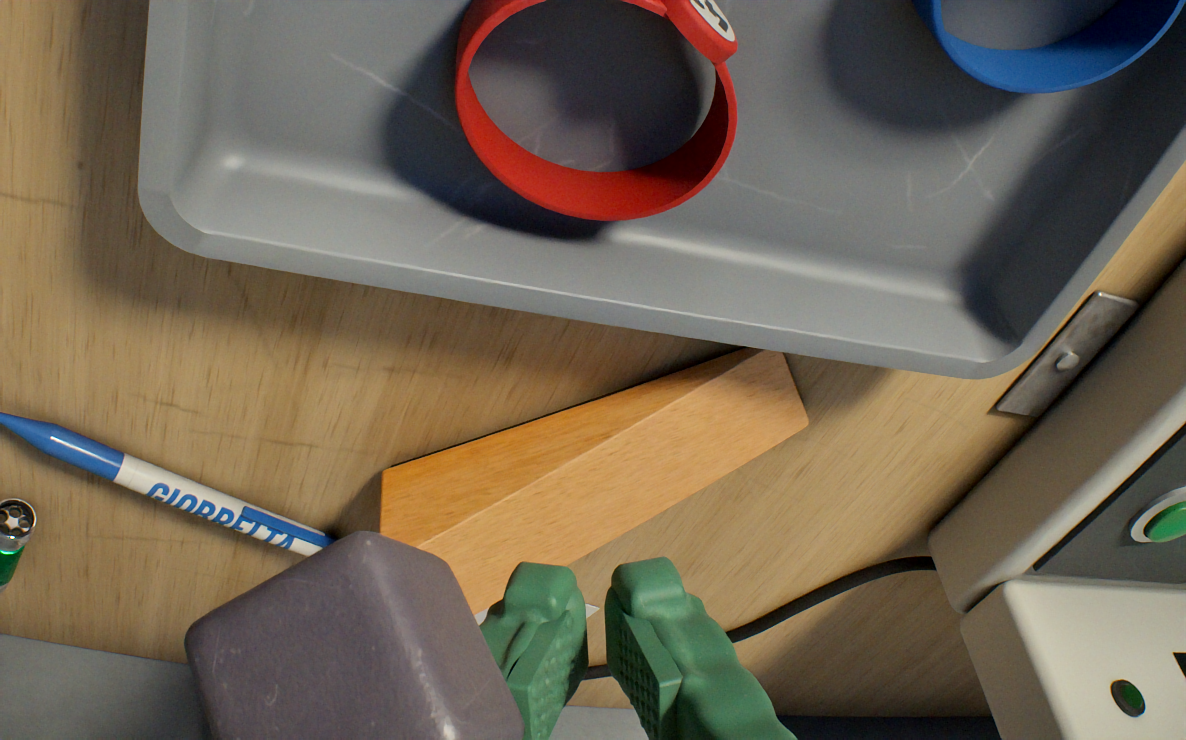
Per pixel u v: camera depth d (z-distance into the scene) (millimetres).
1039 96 244
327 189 240
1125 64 219
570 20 222
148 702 393
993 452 352
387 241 234
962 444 347
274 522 331
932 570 406
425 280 234
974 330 278
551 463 296
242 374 293
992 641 330
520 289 238
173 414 303
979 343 275
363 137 238
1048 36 233
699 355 302
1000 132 251
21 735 362
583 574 380
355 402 304
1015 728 308
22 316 272
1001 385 327
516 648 203
